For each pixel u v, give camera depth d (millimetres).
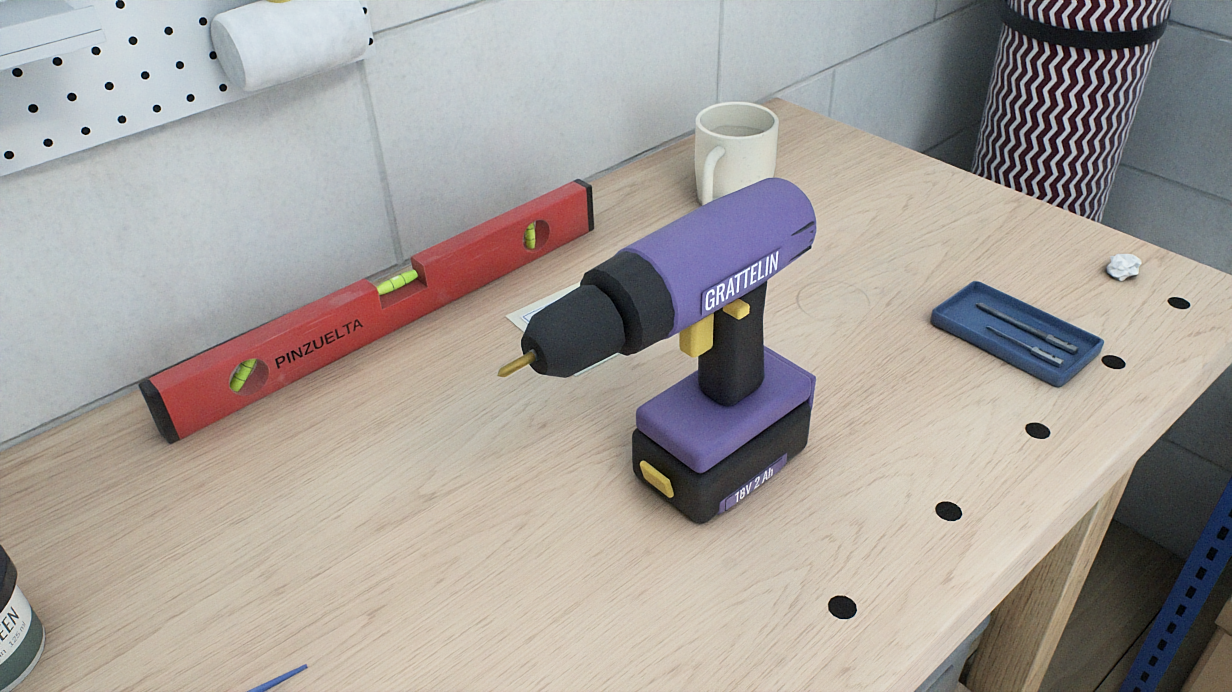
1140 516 1786
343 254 906
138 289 787
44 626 637
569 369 532
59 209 718
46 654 620
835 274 923
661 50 1064
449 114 914
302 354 815
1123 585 1715
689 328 618
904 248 954
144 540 692
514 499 711
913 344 837
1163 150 1466
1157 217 1518
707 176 945
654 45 1053
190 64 710
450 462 743
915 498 701
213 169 784
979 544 666
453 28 874
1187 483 1683
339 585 655
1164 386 786
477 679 597
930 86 1490
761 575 651
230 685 599
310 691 594
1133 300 877
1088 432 748
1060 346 819
